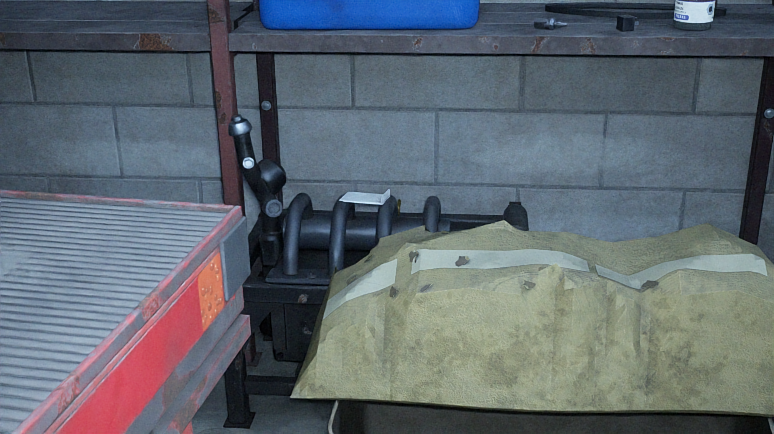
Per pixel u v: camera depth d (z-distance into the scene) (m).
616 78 2.234
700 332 1.438
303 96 2.330
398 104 2.314
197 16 2.048
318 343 1.527
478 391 1.476
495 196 2.380
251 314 1.835
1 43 1.919
